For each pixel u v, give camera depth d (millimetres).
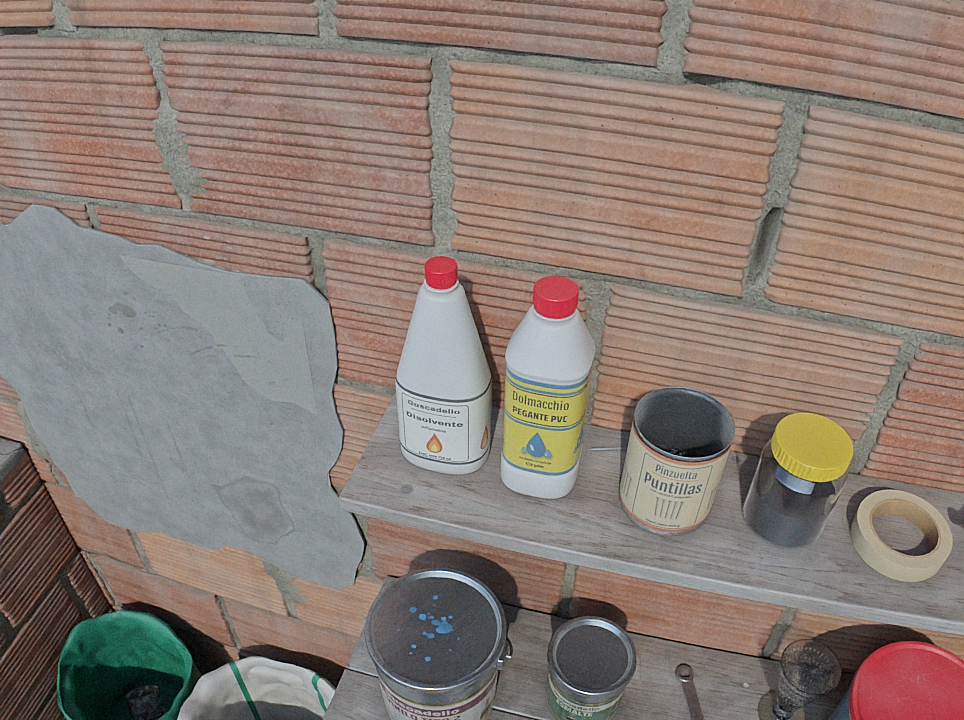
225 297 948
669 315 799
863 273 708
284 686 1501
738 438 874
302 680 1448
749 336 786
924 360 743
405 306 885
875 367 767
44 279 1029
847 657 1065
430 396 778
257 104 775
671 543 776
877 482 839
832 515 802
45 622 1447
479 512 806
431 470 849
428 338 745
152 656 1618
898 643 915
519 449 784
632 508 790
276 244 883
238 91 773
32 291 1053
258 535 1267
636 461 756
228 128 805
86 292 1019
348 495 821
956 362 733
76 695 1431
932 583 726
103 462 1276
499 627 948
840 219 683
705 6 608
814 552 763
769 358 797
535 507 813
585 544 775
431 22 679
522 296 833
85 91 820
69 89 824
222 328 983
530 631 1150
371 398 995
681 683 1078
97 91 816
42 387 1194
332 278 891
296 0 698
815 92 630
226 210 872
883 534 779
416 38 691
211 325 986
